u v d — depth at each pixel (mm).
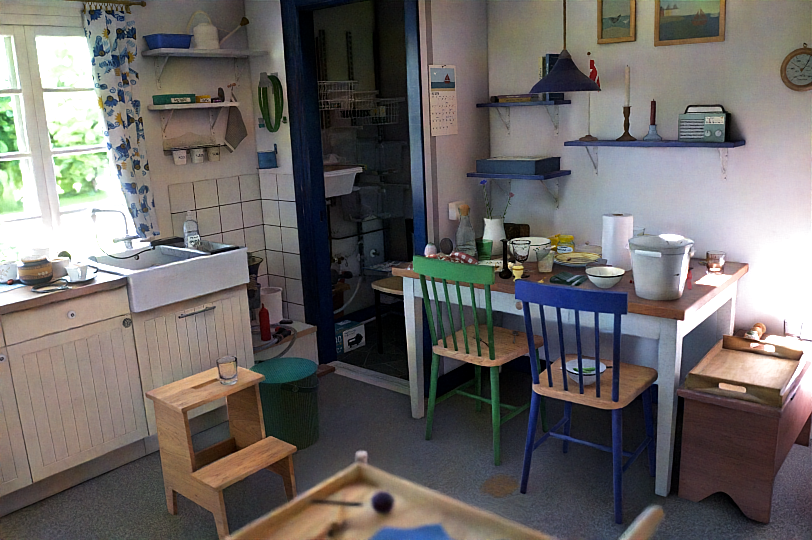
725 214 2986
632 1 3037
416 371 3269
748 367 2574
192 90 3706
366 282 4853
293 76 3720
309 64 3711
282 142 3918
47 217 3160
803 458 2779
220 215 3929
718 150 2854
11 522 2575
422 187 3306
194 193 3783
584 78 2801
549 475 2770
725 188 2964
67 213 3231
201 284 3096
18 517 2608
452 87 3379
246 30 3924
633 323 2512
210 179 3860
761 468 2342
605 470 2784
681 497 2557
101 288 2763
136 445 3032
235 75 3902
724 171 2949
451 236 3520
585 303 2271
